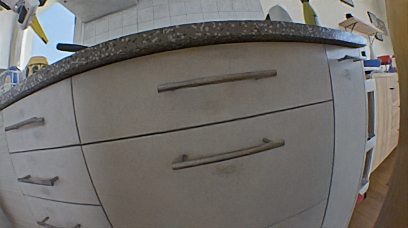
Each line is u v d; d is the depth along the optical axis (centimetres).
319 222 34.0
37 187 23.1
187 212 28.4
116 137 25.9
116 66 25.2
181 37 23.5
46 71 20.2
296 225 32.5
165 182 27.5
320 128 31.1
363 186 58.5
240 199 29.6
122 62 25.3
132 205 26.9
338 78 31.3
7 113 20.4
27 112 22.1
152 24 79.6
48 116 23.4
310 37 27.1
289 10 90.1
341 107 31.8
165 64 26.3
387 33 114.7
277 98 29.2
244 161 29.1
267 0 87.7
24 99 21.7
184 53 26.6
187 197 28.2
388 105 59.6
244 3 85.2
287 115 29.7
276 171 30.2
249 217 30.2
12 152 22.3
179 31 23.4
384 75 56.6
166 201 27.7
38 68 22.7
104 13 73.4
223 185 28.9
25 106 21.9
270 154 29.7
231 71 27.8
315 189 32.3
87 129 25.1
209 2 82.6
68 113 24.3
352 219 49.2
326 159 32.1
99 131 25.4
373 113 54.5
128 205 26.8
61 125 24.1
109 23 75.9
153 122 26.6
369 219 41.1
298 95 29.8
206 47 27.0
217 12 83.6
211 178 28.5
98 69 24.7
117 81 25.4
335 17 96.3
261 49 28.2
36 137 22.9
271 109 29.2
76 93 24.3
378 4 110.3
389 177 57.3
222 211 29.3
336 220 35.6
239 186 29.3
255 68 28.3
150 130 26.7
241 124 28.6
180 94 26.9
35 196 23.3
